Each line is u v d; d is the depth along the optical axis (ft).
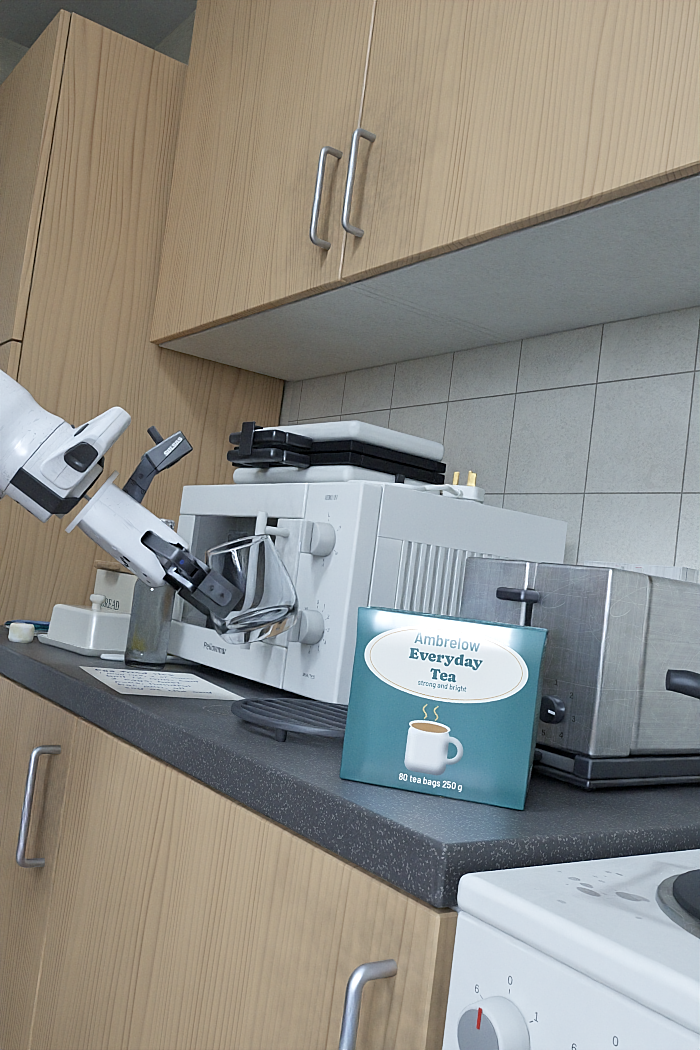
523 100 3.292
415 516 3.465
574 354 4.353
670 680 2.276
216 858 2.522
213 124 5.410
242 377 6.210
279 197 4.645
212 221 5.241
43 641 4.551
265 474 4.281
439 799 2.216
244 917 2.373
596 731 2.489
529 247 3.435
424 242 3.642
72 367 5.549
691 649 2.744
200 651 4.121
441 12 3.758
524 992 1.637
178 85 5.893
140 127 5.755
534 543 3.833
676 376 3.884
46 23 9.245
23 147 5.728
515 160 3.283
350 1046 1.831
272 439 3.925
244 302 4.795
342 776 2.293
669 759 2.696
